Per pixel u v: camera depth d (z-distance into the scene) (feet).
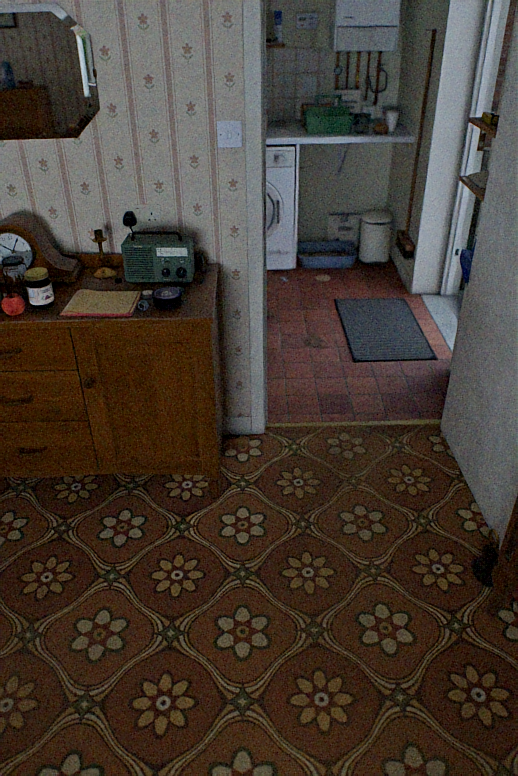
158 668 6.062
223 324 8.176
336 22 12.171
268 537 7.477
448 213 12.156
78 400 6.999
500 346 6.983
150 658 6.153
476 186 8.196
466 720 5.582
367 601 6.687
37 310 6.582
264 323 8.339
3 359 6.679
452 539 7.404
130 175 7.069
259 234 7.442
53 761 5.329
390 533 7.501
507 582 6.219
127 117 6.717
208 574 7.023
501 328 6.937
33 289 6.406
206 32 6.270
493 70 10.621
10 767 5.287
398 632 6.361
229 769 5.264
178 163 7.004
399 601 6.679
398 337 11.512
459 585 6.841
